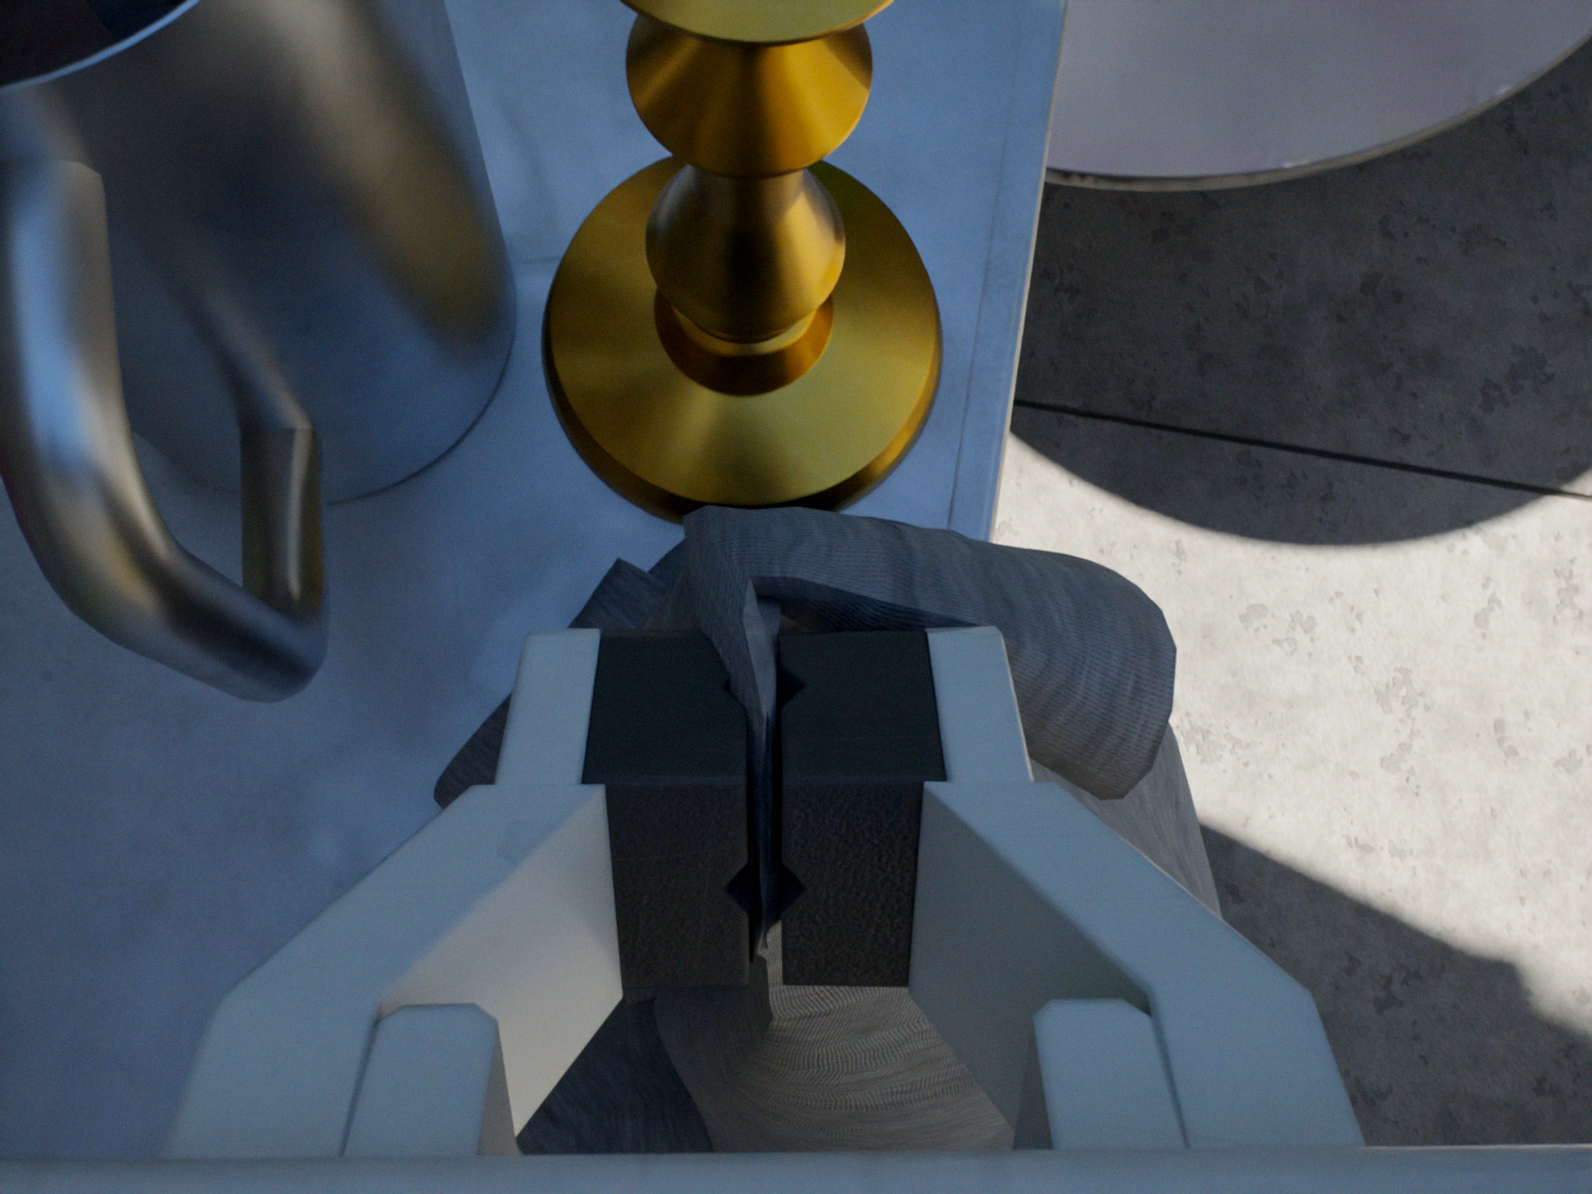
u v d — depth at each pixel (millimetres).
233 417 275
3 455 177
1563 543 1272
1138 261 1307
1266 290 1306
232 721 327
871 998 132
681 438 328
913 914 97
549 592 335
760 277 283
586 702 96
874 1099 165
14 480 177
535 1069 92
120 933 318
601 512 339
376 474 326
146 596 189
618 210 339
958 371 349
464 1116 70
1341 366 1296
